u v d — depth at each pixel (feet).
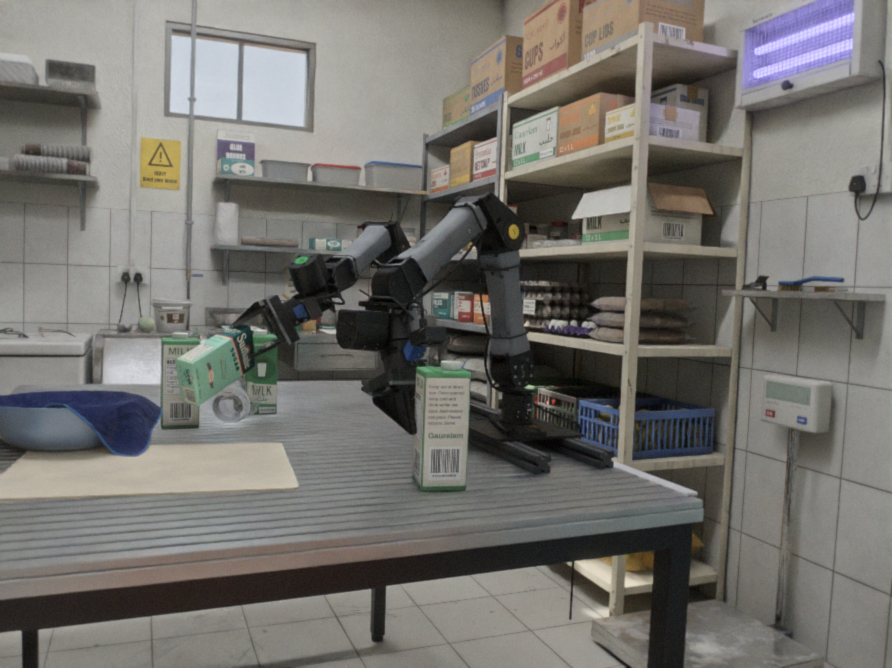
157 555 2.646
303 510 3.260
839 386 7.636
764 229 8.600
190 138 12.850
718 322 9.282
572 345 9.406
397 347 3.944
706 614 8.217
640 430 8.597
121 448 4.069
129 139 12.612
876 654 7.180
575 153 9.387
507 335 4.549
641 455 8.629
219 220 12.649
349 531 2.983
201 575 2.697
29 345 10.229
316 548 2.876
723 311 9.203
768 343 8.527
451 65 14.688
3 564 2.488
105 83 12.411
